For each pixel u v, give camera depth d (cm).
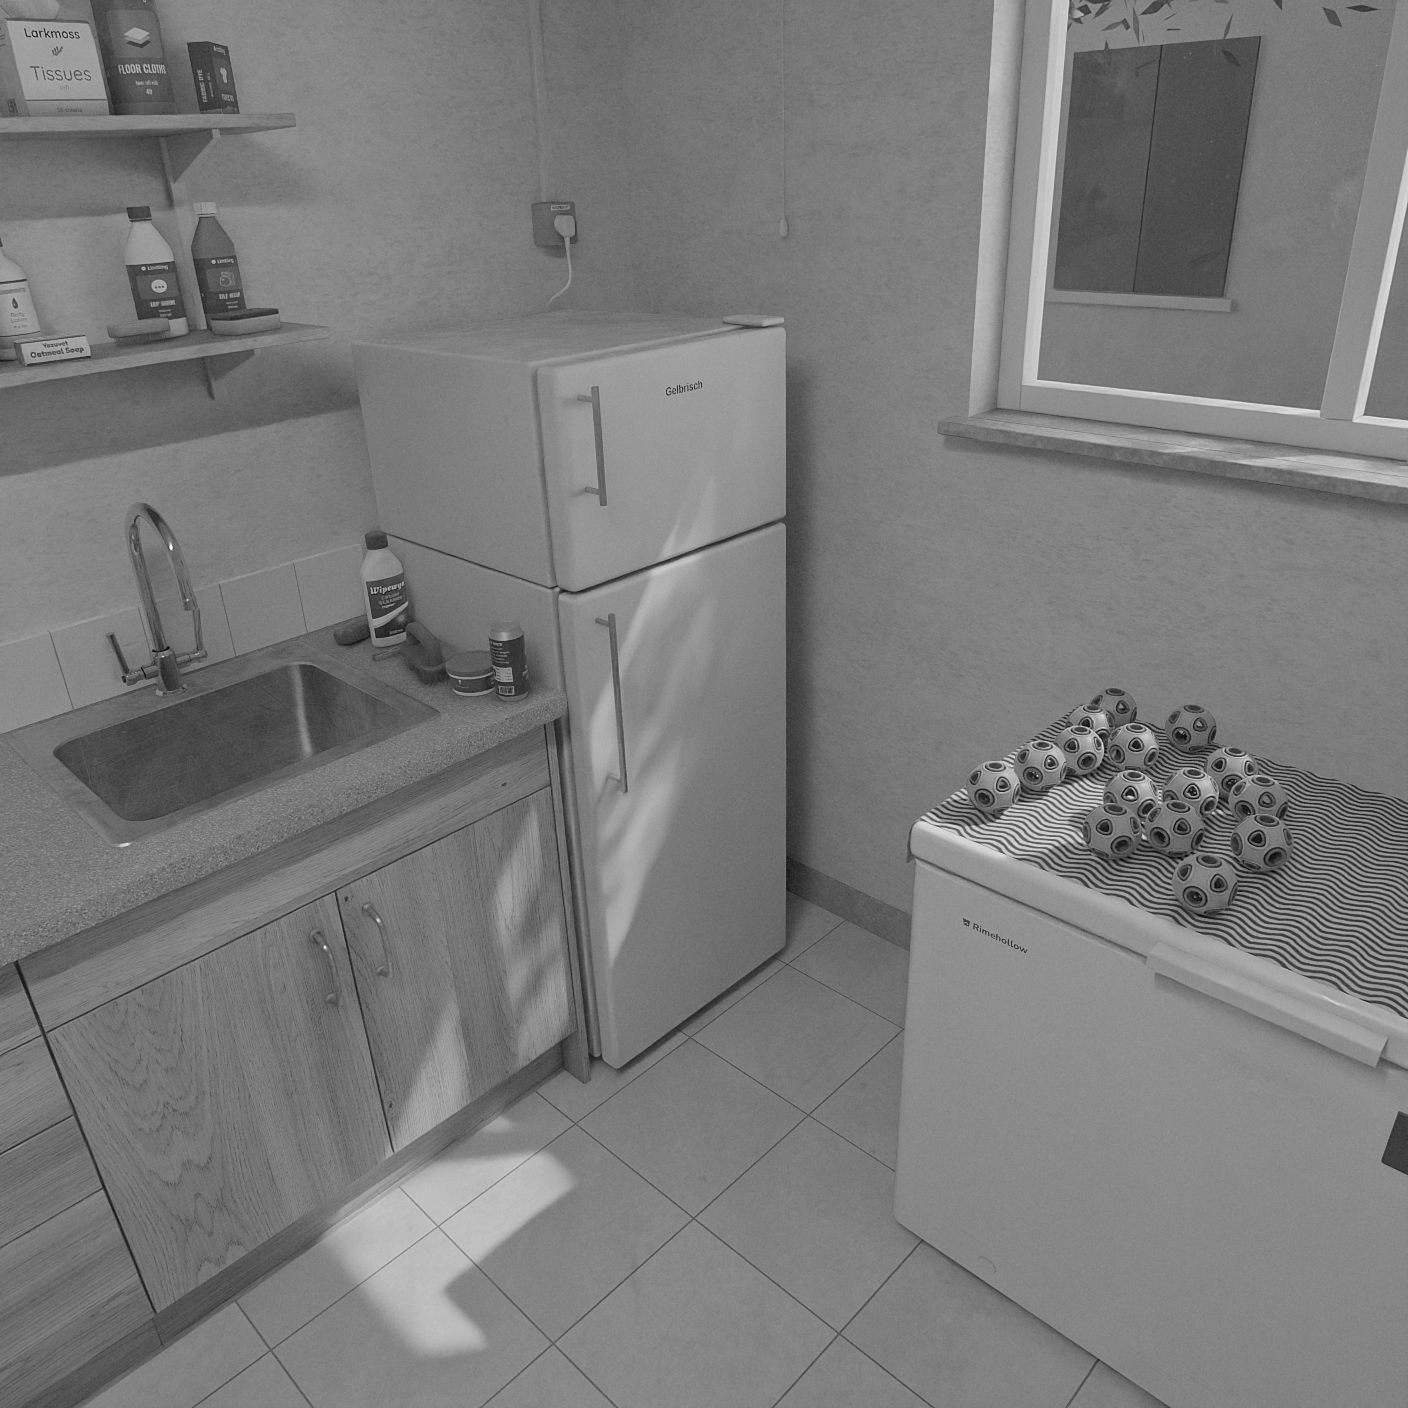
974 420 202.8
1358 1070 122.6
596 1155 212.5
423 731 177.4
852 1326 178.5
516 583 191.9
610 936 212.8
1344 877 141.8
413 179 209.0
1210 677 189.9
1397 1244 126.2
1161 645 194.3
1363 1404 136.7
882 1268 187.9
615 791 202.1
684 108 227.5
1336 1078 124.8
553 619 188.2
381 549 203.2
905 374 212.3
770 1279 186.9
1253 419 180.1
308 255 198.8
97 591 189.0
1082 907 141.6
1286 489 170.9
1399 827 151.7
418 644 201.2
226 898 157.1
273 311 181.0
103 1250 158.2
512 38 215.2
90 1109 150.8
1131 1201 152.8
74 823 155.4
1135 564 192.7
